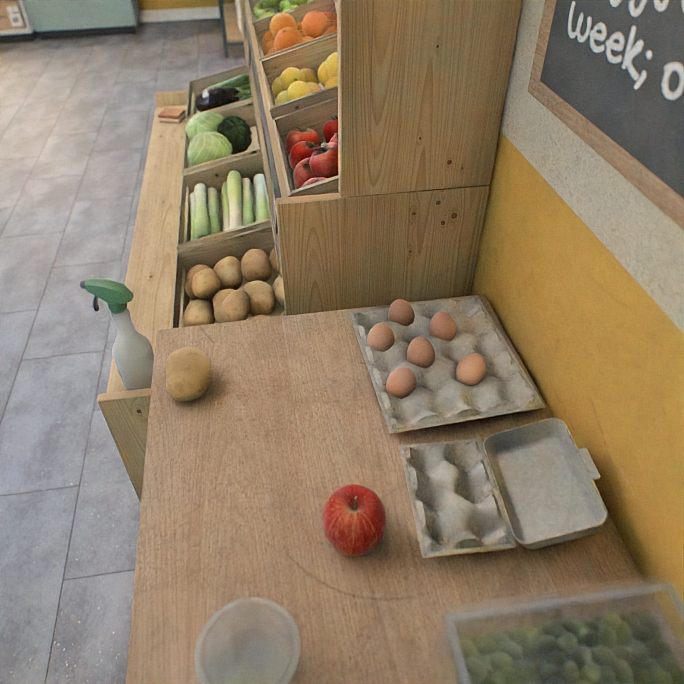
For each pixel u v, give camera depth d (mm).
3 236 2794
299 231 982
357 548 660
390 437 821
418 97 865
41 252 2690
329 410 858
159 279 1552
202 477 773
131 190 3121
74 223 2876
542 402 838
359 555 679
